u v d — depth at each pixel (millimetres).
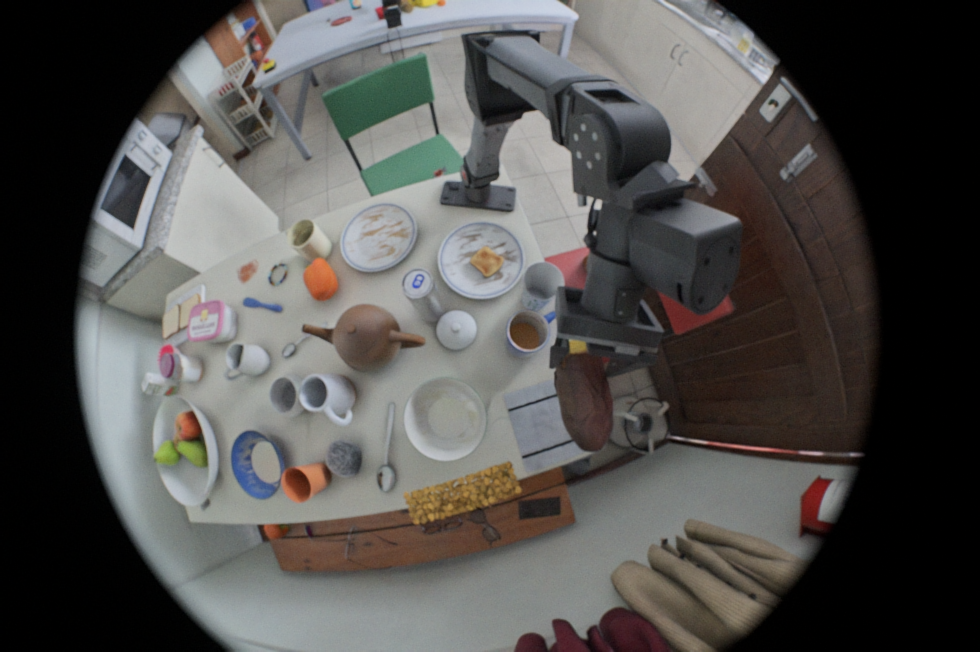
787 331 534
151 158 494
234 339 634
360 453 553
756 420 694
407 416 534
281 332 636
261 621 429
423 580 690
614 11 1436
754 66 818
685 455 976
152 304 748
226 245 930
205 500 532
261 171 1694
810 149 291
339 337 505
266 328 639
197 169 733
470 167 542
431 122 1726
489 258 653
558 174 1606
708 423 955
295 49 1036
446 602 561
